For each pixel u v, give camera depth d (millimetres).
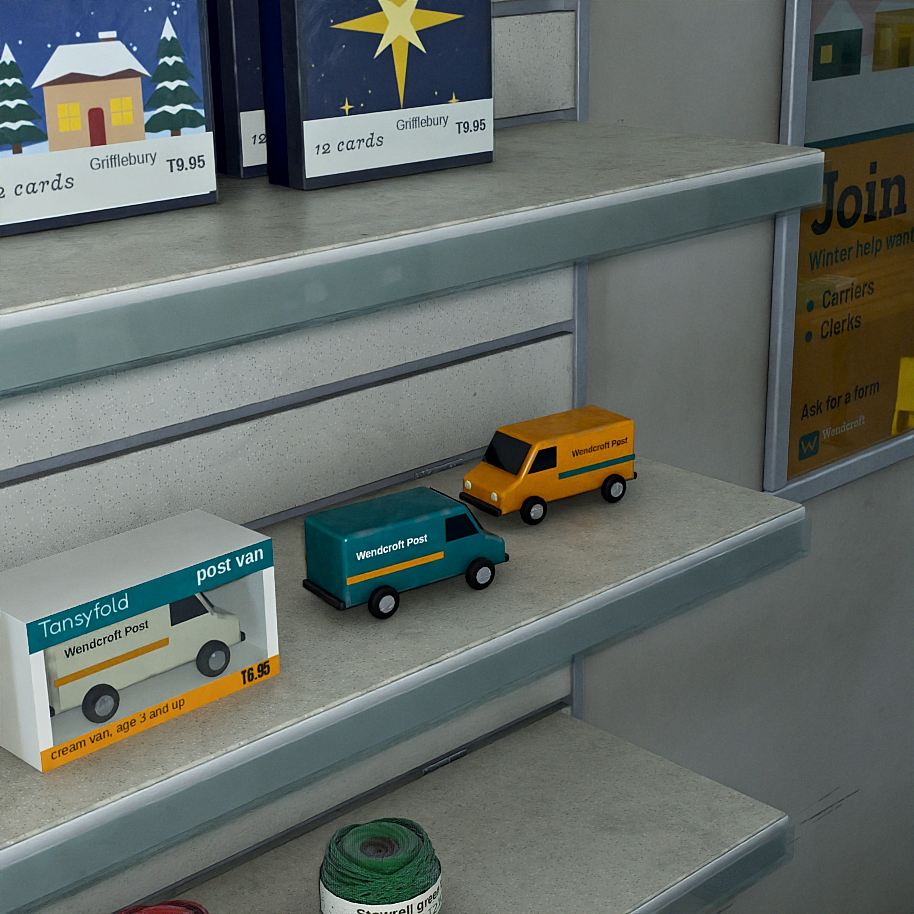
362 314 1072
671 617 1417
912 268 1556
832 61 1395
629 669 1392
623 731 1406
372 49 900
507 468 1049
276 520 1076
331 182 904
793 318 1420
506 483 1041
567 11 1140
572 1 1144
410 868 982
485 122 965
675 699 1449
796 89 1350
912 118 1498
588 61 1160
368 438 1101
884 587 1656
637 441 1330
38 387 920
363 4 889
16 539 933
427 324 1114
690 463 1386
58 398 931
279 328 1028
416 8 913
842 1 1385
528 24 1116
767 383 1437
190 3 824
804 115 1365
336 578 909
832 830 1695
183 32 826
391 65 911
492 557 959
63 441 939
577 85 1159
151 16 812
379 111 913
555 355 1210
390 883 977
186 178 846
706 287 1347
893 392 1583
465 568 950
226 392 1011
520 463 1042
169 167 838
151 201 835
